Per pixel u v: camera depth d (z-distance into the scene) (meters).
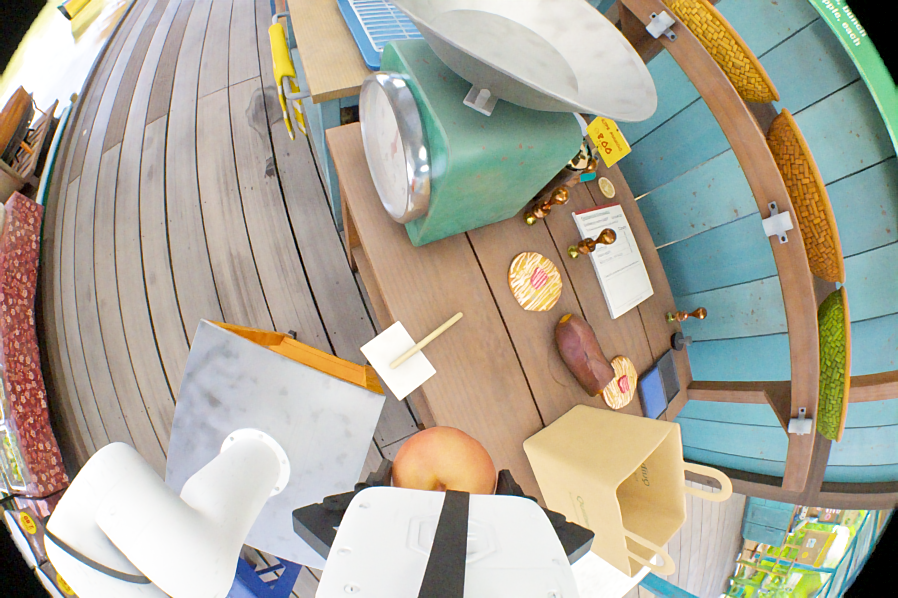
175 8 0.947
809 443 0.142
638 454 0.253
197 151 0.994
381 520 0.104
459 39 0.189
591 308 0.480
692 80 0.191
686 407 0.711
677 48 0.183
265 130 1.111
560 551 0.087
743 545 2.033
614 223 0.523
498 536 0.098
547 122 0.246
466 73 0.166
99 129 0.761
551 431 0.399
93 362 0.695
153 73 0.908
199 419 0.360
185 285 0.923
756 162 0.170
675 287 0.666
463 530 0.096
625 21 0.289
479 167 0.241
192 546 0.121
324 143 0.591
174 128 0.959
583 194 0.520
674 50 0.187
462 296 0.416
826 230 0.122
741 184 0.402
